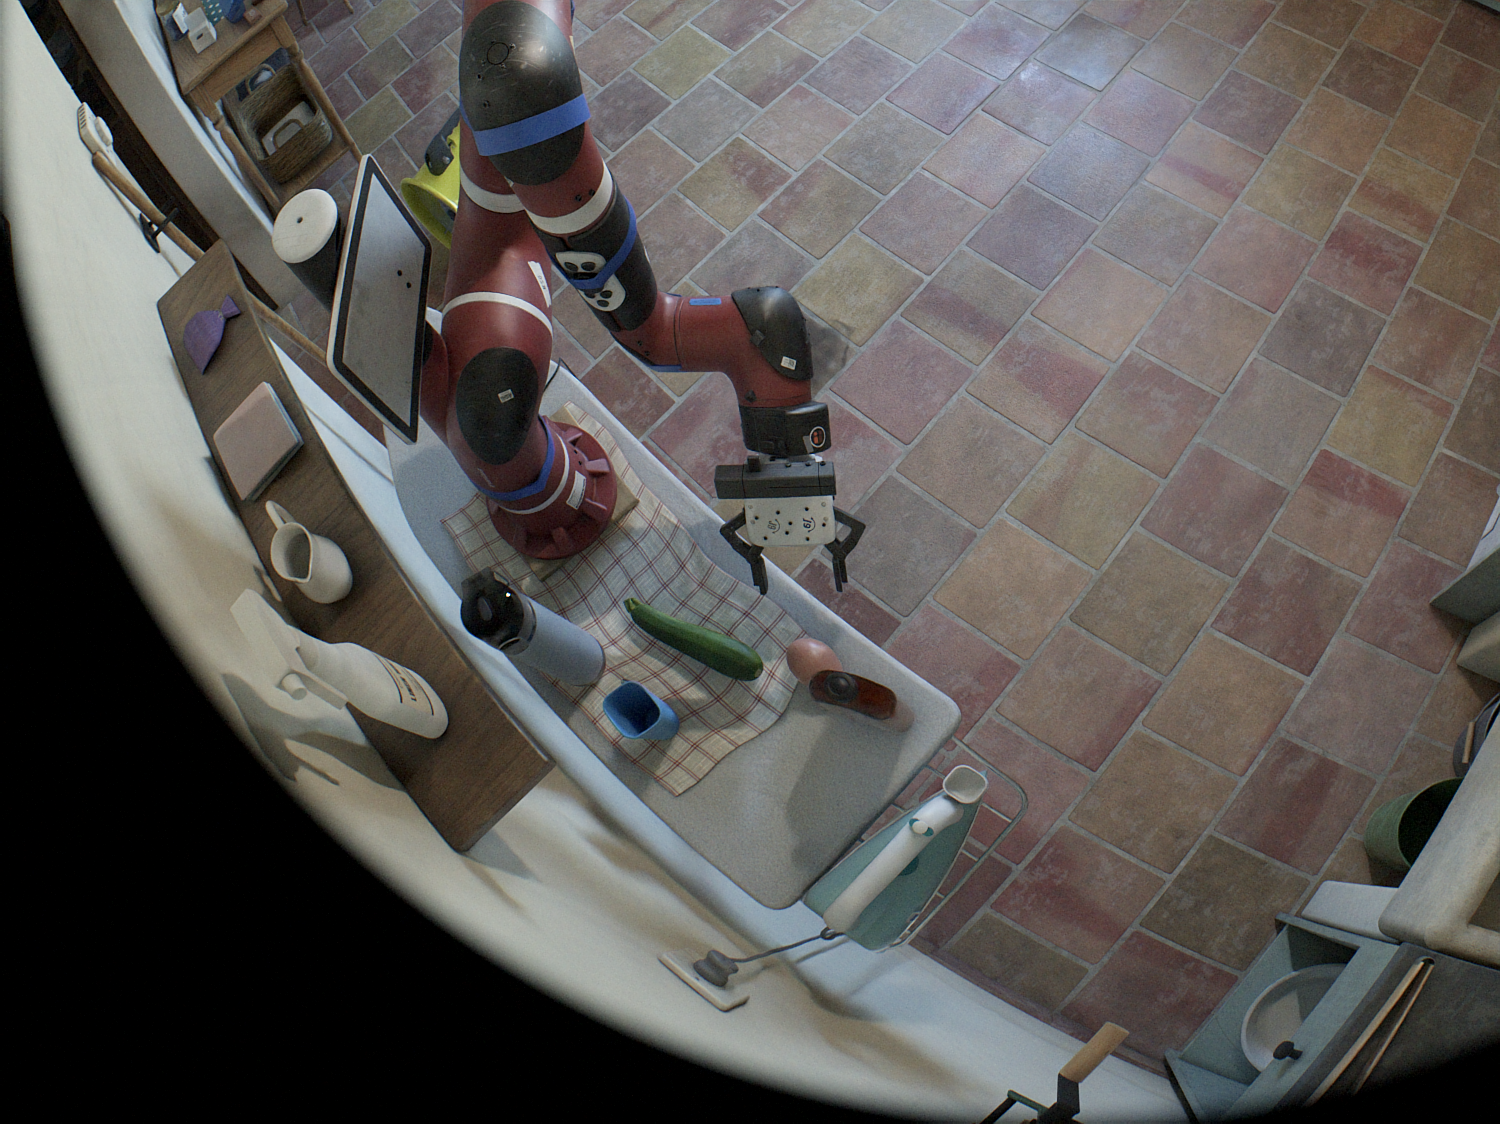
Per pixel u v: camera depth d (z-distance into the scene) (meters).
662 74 2.900
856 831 0.805
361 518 0.647
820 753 0.875
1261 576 1.838
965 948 1.209
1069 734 1.580
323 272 0.659
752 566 0.940
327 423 1.266
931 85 2.888
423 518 1.020
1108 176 2.650
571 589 0.989
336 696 0.392
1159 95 2.870
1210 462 2.044
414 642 0.571
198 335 0.727
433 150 2.054
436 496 1.050
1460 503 1.933
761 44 3.005
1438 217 2.539
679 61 2.944
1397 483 1.985
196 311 0.770
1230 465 2.037
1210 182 2.636
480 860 0.457
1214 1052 0.964
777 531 0.943
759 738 0.880
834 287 2.371
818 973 0.742
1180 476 2.020
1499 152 2.706
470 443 0.835
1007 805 1.459
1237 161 2.690
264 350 0.755
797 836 0.790
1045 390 2.180
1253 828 1.411
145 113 1.581
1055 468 2.035
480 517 1.038
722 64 2.939
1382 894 1.006
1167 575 1.847
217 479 0.620
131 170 1.679
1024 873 1.345
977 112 2.815
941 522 1.931
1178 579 1.839
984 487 1.997
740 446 2.034
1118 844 1.396
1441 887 0.768
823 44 3.008
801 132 2.744
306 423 0.706
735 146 2.698
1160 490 1.997
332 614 0.566
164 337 0.727
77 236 0.603
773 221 2.513
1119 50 3.004
